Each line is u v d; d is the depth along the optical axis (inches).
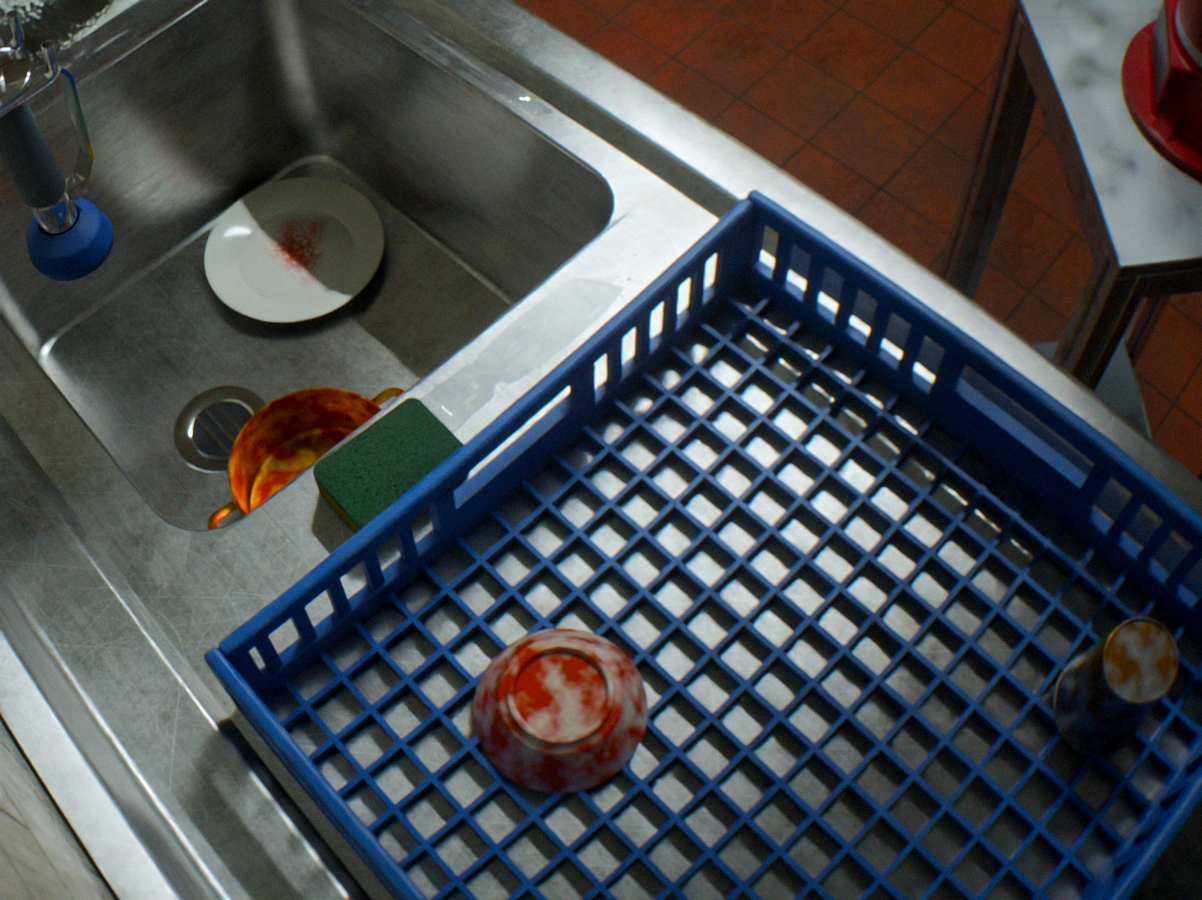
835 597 28.72
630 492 32.64
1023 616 26.52
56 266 36.70
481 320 50.62
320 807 29.26
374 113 52.34
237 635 29.90
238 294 54.80
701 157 38.08
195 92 53.98
